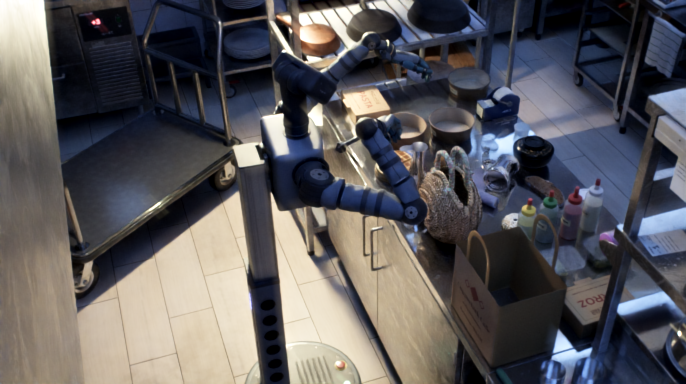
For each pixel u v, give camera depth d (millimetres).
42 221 798
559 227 2692
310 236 3809
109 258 3905
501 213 2756
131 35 4443
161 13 5205
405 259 2701
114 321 3579
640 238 1988
